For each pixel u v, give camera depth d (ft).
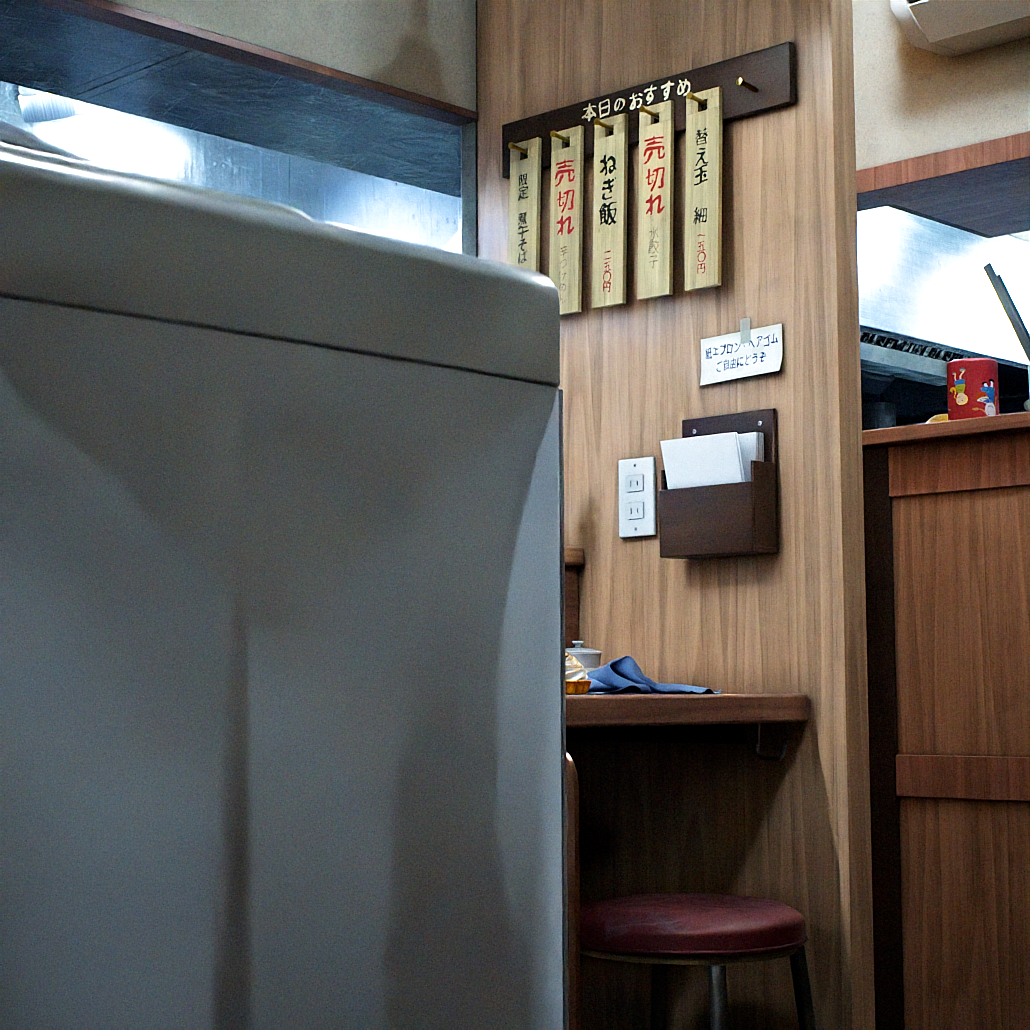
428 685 1.519
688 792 9.296
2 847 1.242
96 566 1.305
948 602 11.955
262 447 1.414
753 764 9.037
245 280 1.413
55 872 1.267
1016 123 11.673
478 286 1.593
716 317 9.354
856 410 8.892
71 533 1.294
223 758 1.369
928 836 11.953
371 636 1.479
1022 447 11.629
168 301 1.363
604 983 9.592
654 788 9.445
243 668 1.387
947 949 11.812
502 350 1.610
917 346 21.697
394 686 1.493
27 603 1.266
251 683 1.391
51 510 1.284
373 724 1.474
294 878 1.408
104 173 1.354
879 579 12.277
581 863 9.746
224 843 1.365
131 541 1.327
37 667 1.268
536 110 10.295
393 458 1.508
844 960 8.591
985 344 20.633
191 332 1.374
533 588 1.619
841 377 8.820
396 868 1.481
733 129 9.352
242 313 1.409
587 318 9.945
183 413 1.365
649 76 9.750
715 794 9.182
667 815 9.378
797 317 9.018
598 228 9.787
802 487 8.939
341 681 1.454
